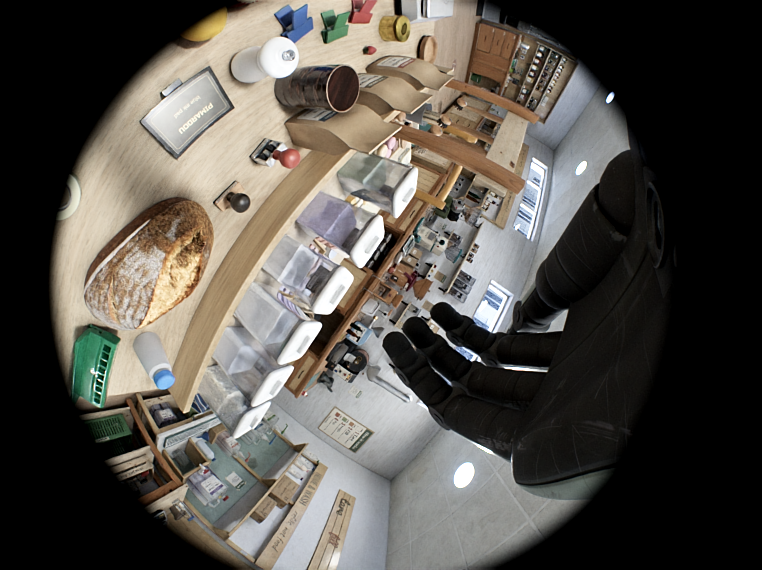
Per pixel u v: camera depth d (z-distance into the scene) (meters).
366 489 1.821
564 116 1.985
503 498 0.692
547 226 2.456
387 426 2.415
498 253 2.695
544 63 1.280
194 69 0.092
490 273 2.656
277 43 0.098
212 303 0.321
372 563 0.690
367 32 0.204
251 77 0.141
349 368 2.336
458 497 1.035
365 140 0.258
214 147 0.198
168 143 0.129
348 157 0.360
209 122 0.157
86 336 0.097
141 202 0.145
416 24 0.237
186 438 0.915
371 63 0.287
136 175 0.121
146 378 0.241
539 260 2.363
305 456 1.924
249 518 0.766
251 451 1.527
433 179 2.375
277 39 0.095
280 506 1.007
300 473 1.634
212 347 0.312
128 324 0.137
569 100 1.582
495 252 2.706
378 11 0.162
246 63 0.118
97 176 0.072
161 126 0.107
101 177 0.078
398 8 0.170
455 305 2.647
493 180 0.388
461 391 0.072
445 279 2.743
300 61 0.189
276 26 0.110
